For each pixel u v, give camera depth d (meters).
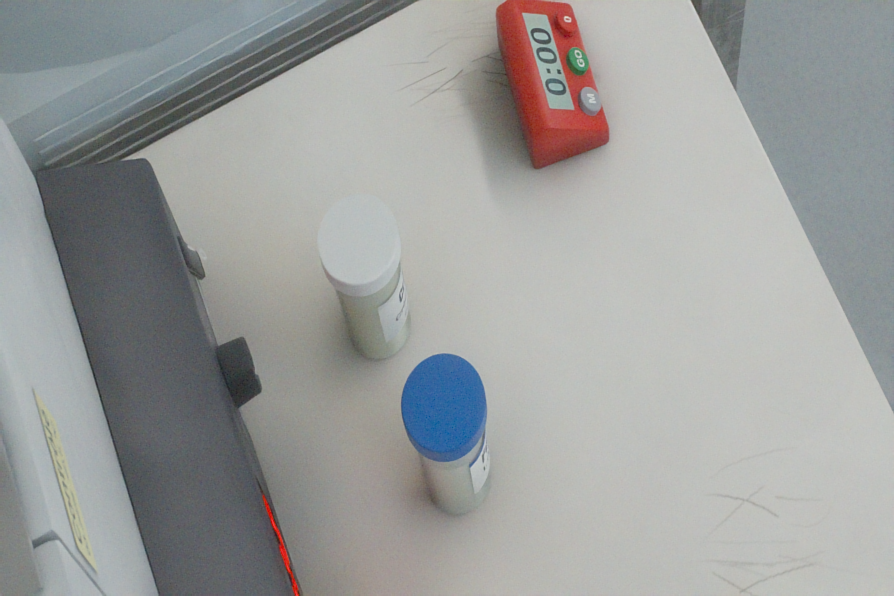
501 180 0.863
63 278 0.718
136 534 0.665
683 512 0.792
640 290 0.834
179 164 0.885
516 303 0.838
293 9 0.934
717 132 0.861
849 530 0.781
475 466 0.763
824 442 0.797
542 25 0.863
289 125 0.887
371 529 0.804
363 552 0.800
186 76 0.932
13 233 0.618
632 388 0.816
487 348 0.831
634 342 0.825
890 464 0.791
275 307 0.850
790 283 0.828
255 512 0.703
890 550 0.776
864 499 0.785
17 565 0.489
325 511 0.809
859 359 0.811
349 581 0.796
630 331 0.827
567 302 0.836
